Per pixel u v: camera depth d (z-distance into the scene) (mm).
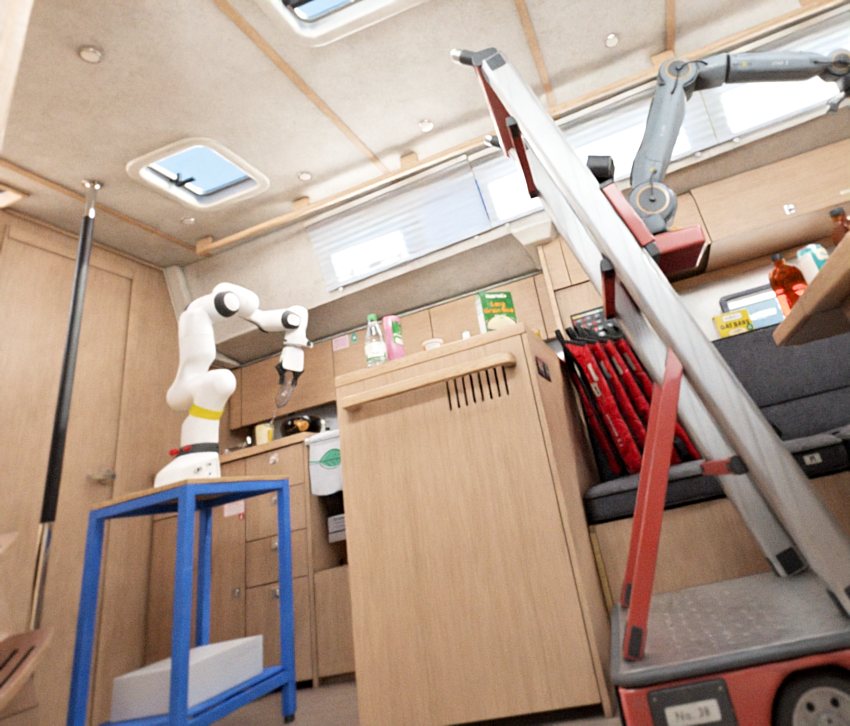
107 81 1714
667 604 1149
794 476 888
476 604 1282
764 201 2256
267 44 1705
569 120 2329
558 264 2435
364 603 1359
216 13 1581
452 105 2144
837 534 847
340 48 1784
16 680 1285
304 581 2058
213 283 2806
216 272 2798
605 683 1156
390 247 2563
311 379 2869
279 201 2488
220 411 1847
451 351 1521
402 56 1868
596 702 1148
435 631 1288
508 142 1669
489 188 2438
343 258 2617
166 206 2349
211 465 1730
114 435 2298
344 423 1546
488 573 1297
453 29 1809
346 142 2213
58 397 1765
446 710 1225
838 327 1349
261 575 2117
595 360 1776
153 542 2309
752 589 1112
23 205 2155
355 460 1497
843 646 755
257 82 1840
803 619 862
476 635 1259
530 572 1271
